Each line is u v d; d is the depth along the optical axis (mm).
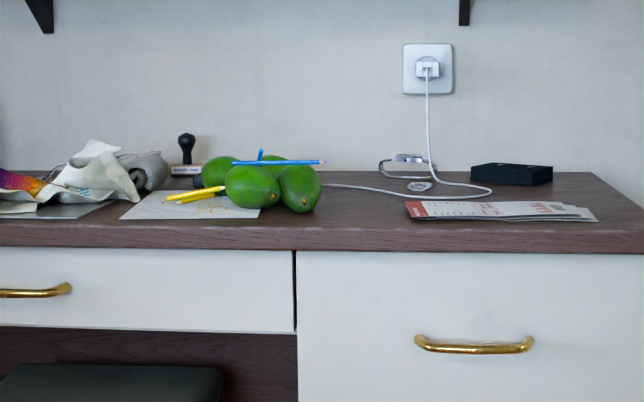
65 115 1606
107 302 1102
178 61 1569
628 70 1487
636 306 1031
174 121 1586
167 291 1091
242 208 1163
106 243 1067
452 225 1037
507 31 1500
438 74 1446
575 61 1495
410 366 1072
